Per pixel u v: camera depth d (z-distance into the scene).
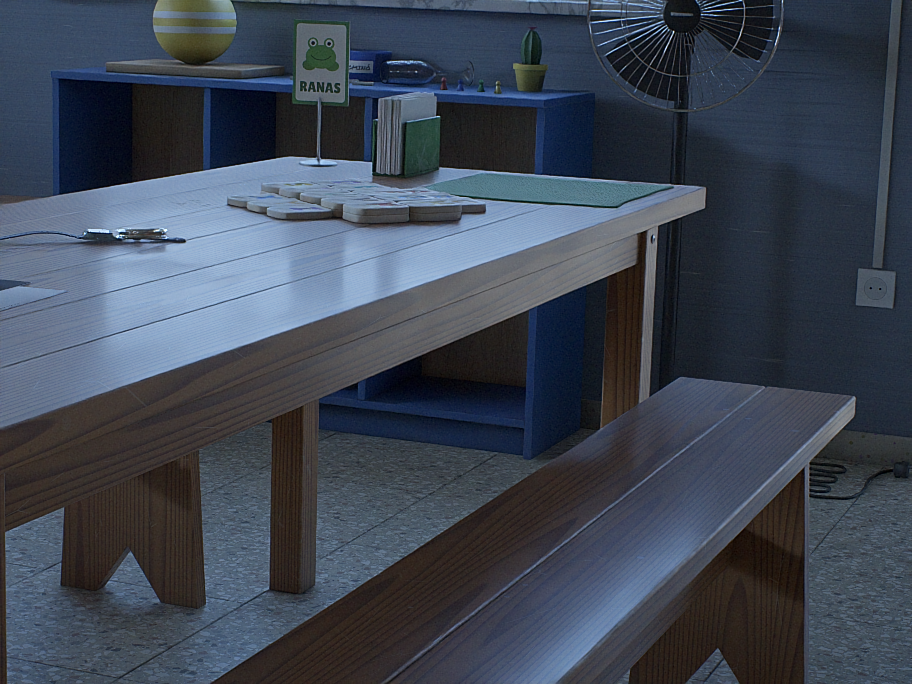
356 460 4.353
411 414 4.530
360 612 1.947
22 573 3.487
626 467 2.546
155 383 1.625
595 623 1.937
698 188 3.154
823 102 4.384
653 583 2.069
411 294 2.104
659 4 4.555
